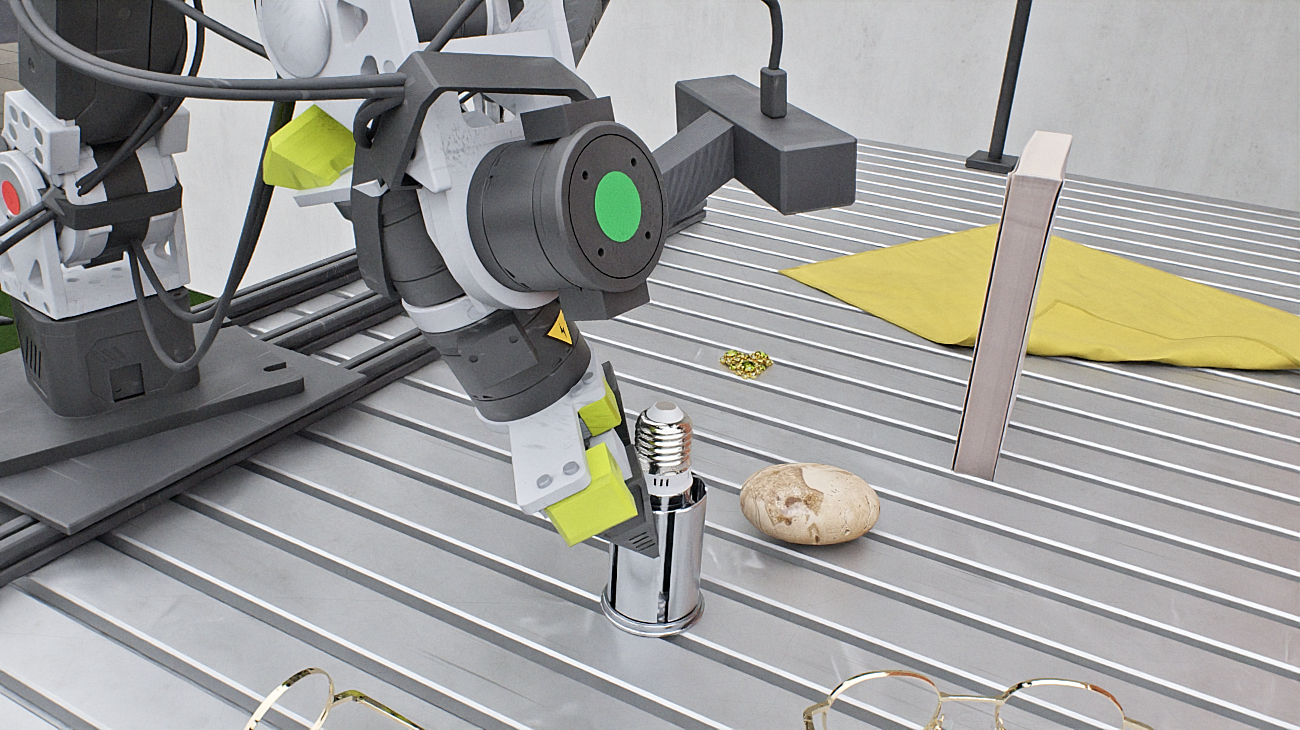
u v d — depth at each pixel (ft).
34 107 1.715
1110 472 2.197
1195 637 1.727
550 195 1.109
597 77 6.719
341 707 1.478
